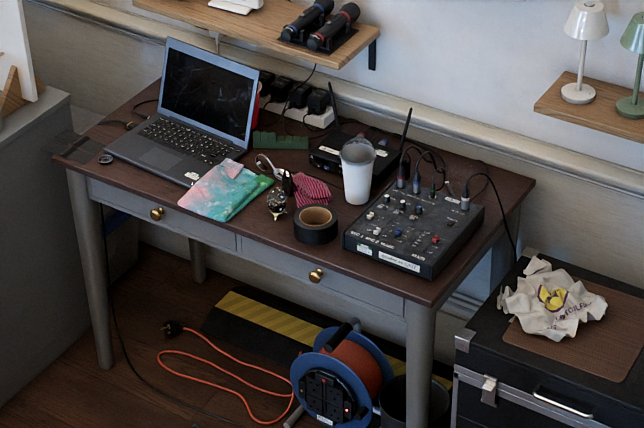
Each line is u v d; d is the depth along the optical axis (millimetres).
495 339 3258
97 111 4405
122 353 4137
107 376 4058
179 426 3888
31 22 4355
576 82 3313
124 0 4075
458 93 3573
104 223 4255
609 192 3475
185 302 4325
